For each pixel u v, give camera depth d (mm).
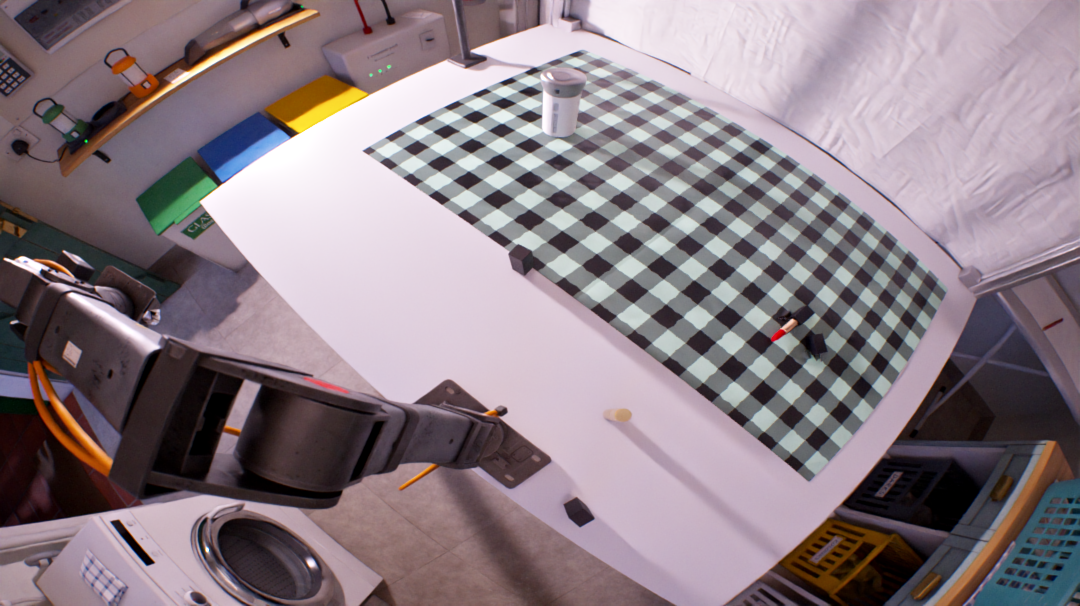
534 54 799
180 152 1216
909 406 573
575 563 1309
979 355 1231
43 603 457
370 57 1252
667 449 568
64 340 177
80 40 536
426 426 346
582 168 696
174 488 141
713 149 713
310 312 629
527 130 723
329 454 196
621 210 672
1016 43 219
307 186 697
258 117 1261
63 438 141
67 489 1316
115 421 145
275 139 1220
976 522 606
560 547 1329
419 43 1321
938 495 1137
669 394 590
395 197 684
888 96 498
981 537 547
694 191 683
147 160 1127
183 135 1160
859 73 501
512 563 1312
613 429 578
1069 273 672
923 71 399
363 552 1318
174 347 144
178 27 752
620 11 720
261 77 1177
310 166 710
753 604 1026
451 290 636
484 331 618
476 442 446
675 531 532
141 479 124
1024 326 648
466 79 772
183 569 658
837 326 614
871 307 624
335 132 734
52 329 181
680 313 623
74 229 1076
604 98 750
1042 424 983
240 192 699
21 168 715
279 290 640
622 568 517
